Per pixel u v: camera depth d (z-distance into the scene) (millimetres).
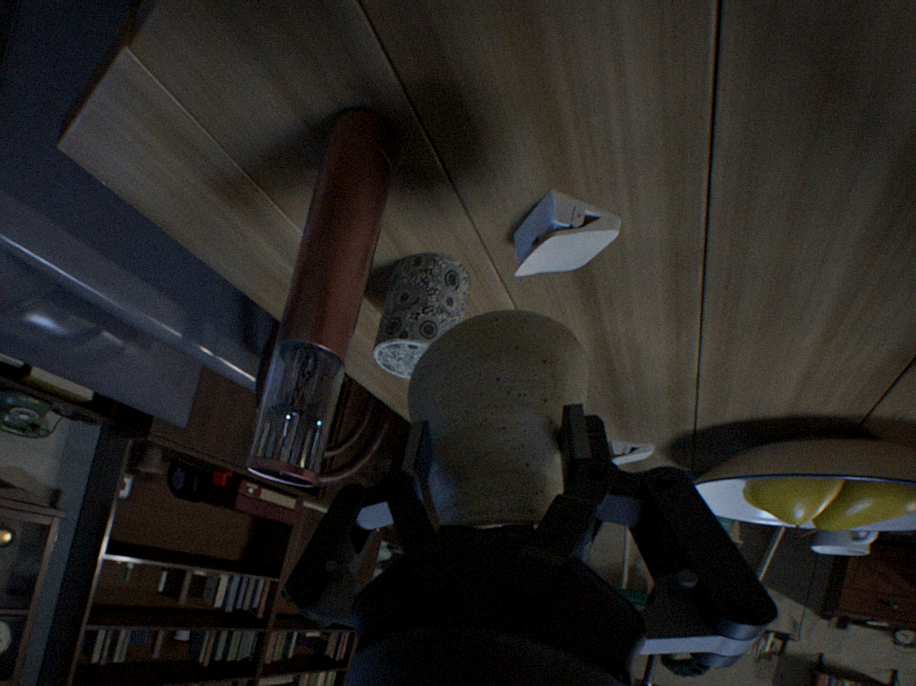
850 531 624
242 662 2459
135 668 2068
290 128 286
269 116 282
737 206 267
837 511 509
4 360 1439
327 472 886
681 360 430
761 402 468
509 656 90
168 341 756
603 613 115
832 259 286
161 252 703
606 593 118
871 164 229
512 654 90
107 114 309
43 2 545
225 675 2271
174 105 290
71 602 1741
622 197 279
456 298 373
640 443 649
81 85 588
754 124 223
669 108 225
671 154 247
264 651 2384
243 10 228
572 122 243
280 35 235
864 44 186
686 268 321
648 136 241
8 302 830
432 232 345
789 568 3205
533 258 307
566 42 209
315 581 152
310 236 265
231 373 852
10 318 1017
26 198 569
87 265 633
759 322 356
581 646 111
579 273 350
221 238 413
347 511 171
